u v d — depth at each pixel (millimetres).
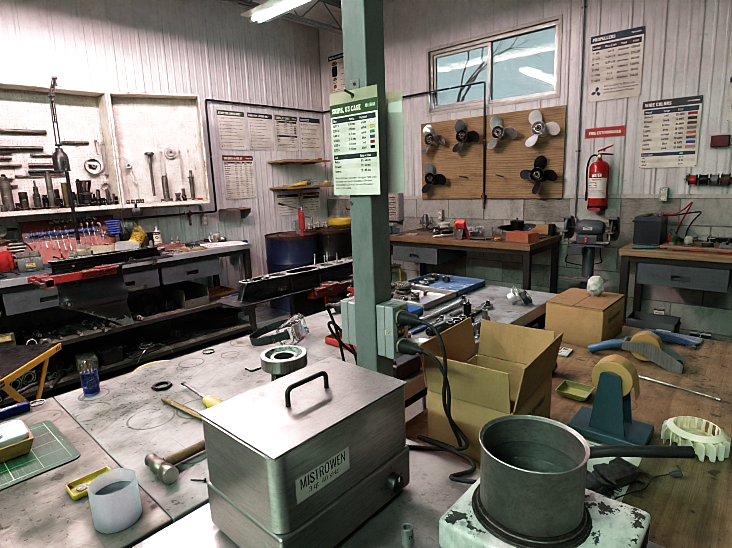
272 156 5253
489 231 4066
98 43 3813
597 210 3634
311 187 5294
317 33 5547
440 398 1058
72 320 3746
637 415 1190
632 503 873
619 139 3604
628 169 3598
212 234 4562
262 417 659
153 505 778
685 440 1017
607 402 1071
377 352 984
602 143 3689
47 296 3138
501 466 590
